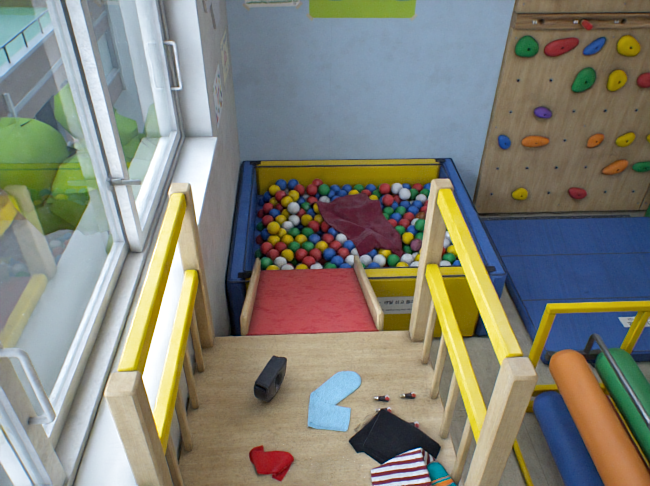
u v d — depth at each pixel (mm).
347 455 1577
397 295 2789
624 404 2169
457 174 3521
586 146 3647
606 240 3617
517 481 2381
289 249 3062
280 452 1575
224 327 2664
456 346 1445
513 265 3394
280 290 2412
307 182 3641
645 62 3324
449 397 1517
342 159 3647
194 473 1526
